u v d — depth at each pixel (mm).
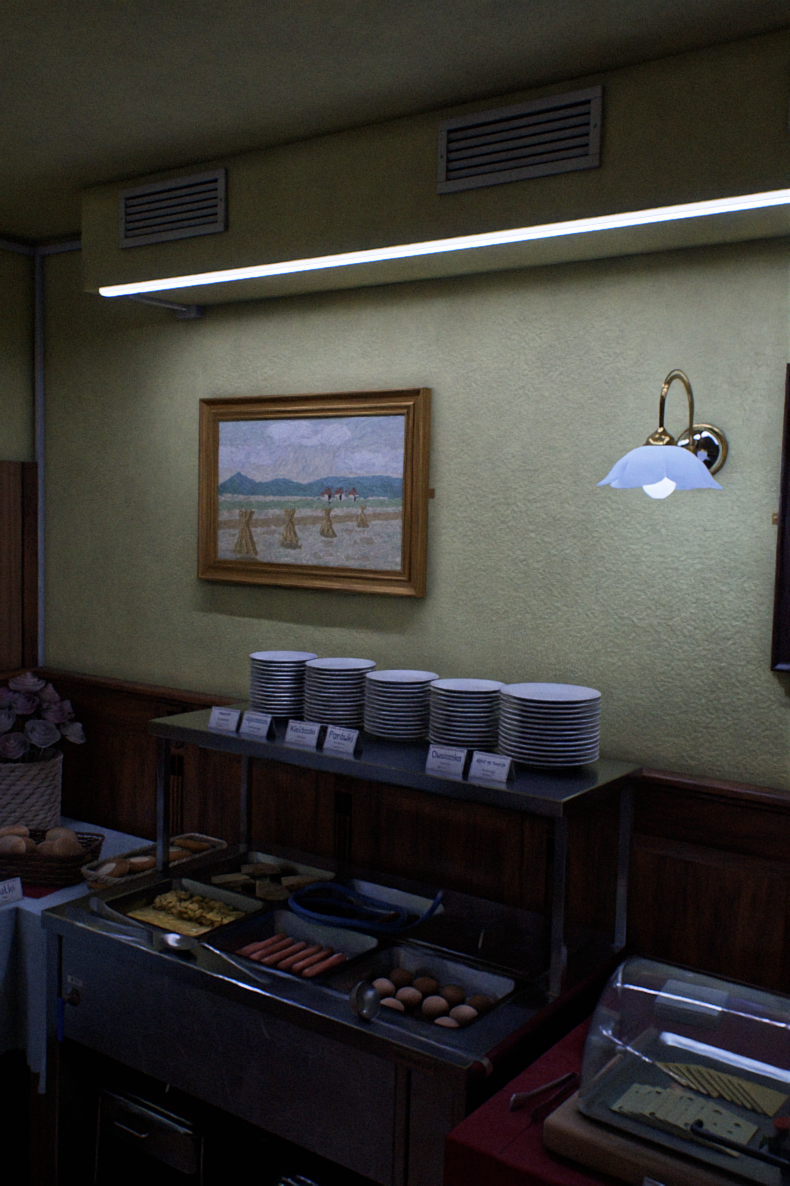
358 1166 1966
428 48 1963
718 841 2291
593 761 2266
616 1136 1624
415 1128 1889
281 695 2668
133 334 3294
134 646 3358
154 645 3306
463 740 2361
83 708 3466
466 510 2644
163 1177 2652
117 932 2335
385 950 2265
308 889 2574
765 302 2213
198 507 3120
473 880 2650
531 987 2116
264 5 1812
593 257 2400
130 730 3354
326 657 2920
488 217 2208
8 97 2261
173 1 1807
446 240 2275
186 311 3118
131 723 3338
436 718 2435
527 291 2521
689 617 2335
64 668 3558
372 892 2657
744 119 1907
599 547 2447
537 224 2145
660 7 1787
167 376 3218
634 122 2022
